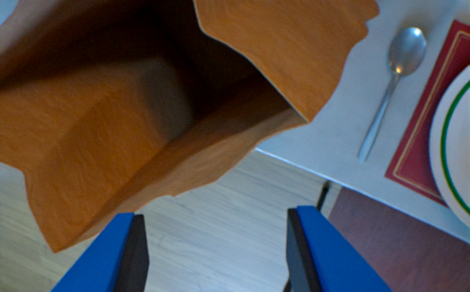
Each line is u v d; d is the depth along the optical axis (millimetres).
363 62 509
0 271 2708
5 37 327
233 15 269
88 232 414
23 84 440
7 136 413
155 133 542
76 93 470
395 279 1009
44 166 416
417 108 505
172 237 1907
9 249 2520
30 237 2361
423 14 436
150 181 425
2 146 406
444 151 502
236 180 1594
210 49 593
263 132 311
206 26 248
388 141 556
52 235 431
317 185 1453
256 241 1717
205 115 579
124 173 508
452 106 464
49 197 428
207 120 461
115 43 530
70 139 444
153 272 2092
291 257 94
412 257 953
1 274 2723
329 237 83
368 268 73
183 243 1899
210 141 382
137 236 94
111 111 496
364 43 493
